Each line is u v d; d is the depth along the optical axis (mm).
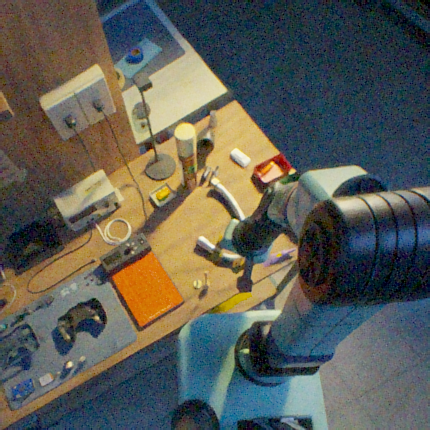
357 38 1845
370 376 1381
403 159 1617
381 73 1763
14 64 596
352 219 145
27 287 885
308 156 1702
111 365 795
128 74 1030
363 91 1752
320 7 1943
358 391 1373
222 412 468
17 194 848
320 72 1825
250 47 1947
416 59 1754
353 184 177
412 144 1631
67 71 649
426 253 141
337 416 1360
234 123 928
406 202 147
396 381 1362
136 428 1470
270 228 373
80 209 837
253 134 909
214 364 488
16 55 586
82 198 845
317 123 1745
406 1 1675
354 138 1688
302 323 227
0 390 822
